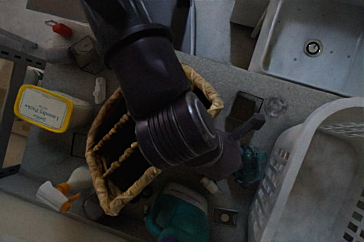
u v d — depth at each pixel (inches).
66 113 21.35
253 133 23.76
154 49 6.99
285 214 23.53
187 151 7.09
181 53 24.36
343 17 34.07
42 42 63.57
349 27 34.03
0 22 64.93
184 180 24.87
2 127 24.16
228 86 23.89
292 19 34.97
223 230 24.56
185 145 6.91
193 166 9.67
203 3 57.67
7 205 22.05
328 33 34.42
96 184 16.81
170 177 25.06
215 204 24.55
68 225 21.89
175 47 49.09
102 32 7.26
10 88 23.65
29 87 21.72
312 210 23.18
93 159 18.71
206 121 7.19
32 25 63.74
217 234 24.66
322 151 22.84
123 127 19.61
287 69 35.35
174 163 7.64
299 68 35.13
